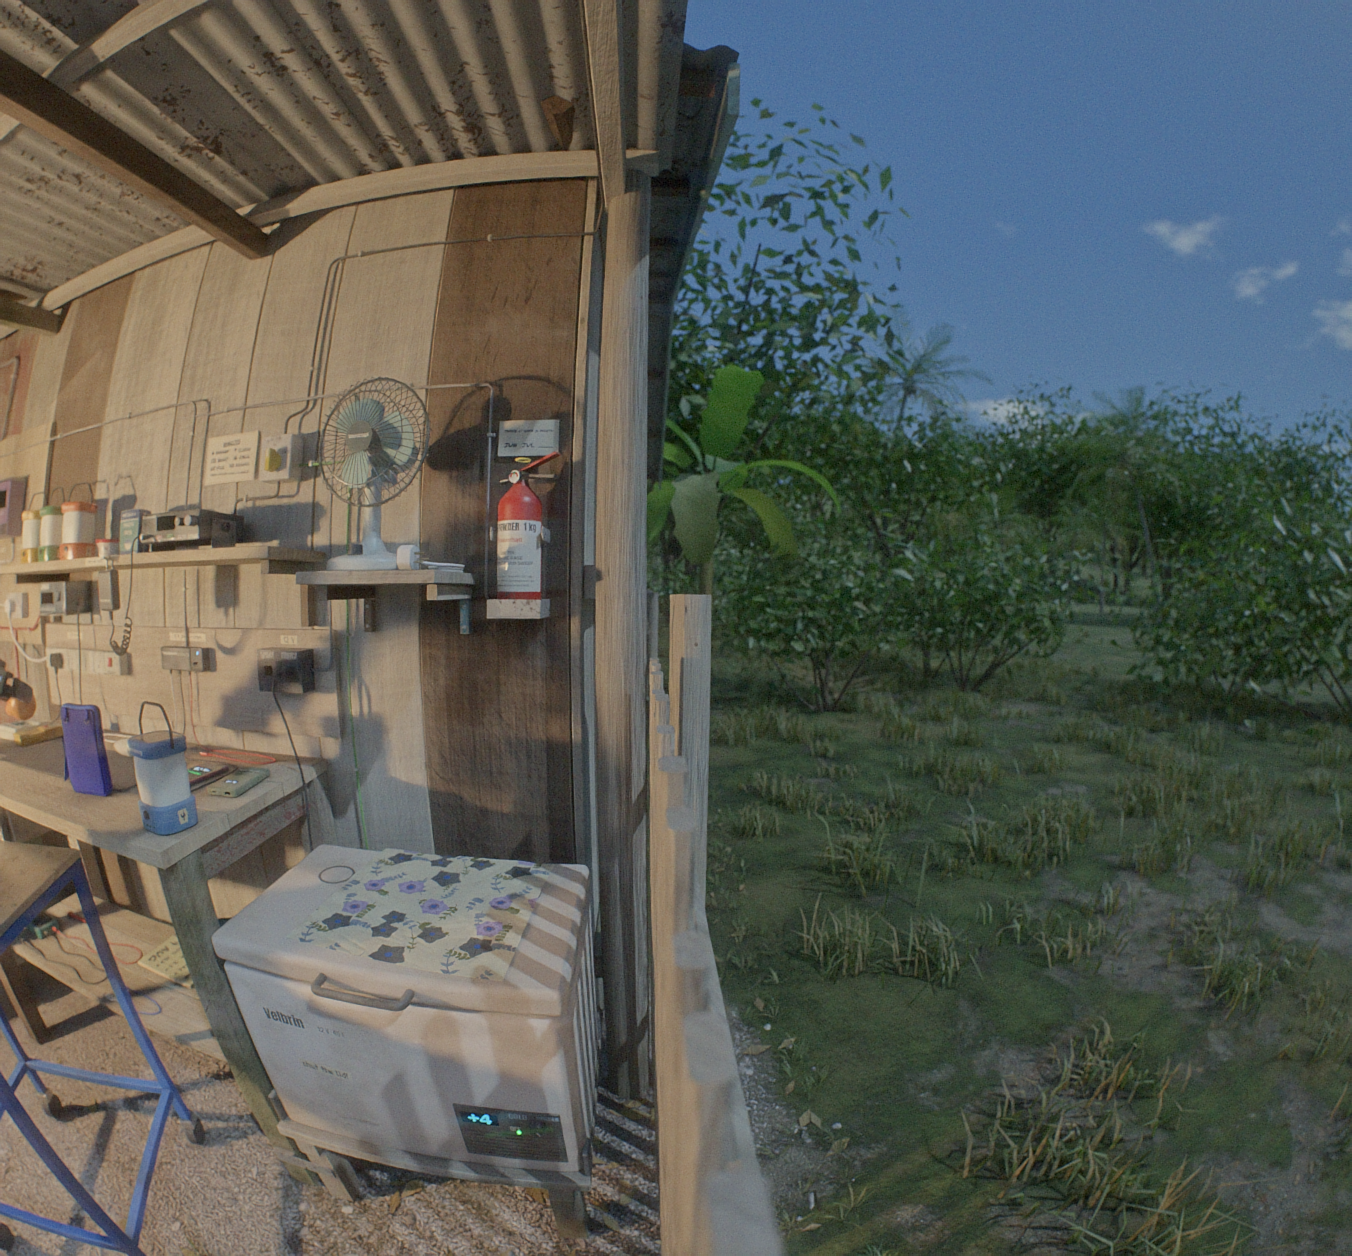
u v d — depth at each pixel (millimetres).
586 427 1190
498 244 1103
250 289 1061
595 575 1181
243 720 1098
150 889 1116
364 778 1146
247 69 512
